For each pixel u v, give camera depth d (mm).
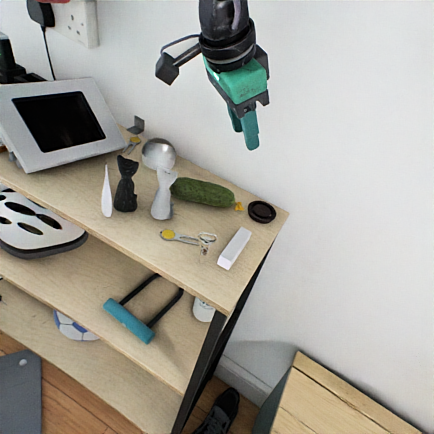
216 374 1374
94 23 793
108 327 904
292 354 1108
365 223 747
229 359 1298
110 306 914
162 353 886
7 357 1277
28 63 969
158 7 715
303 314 988
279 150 748
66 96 733
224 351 1295
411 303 804
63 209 649
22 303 1286
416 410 977
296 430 881
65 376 1278
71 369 1164
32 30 902
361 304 871
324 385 976
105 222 648
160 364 867
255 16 638
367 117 637
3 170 687
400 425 956
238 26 404
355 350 966
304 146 717
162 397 1159
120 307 916
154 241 640
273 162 770
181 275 598
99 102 766
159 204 660
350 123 655
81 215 648
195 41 713
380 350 923
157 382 1186
